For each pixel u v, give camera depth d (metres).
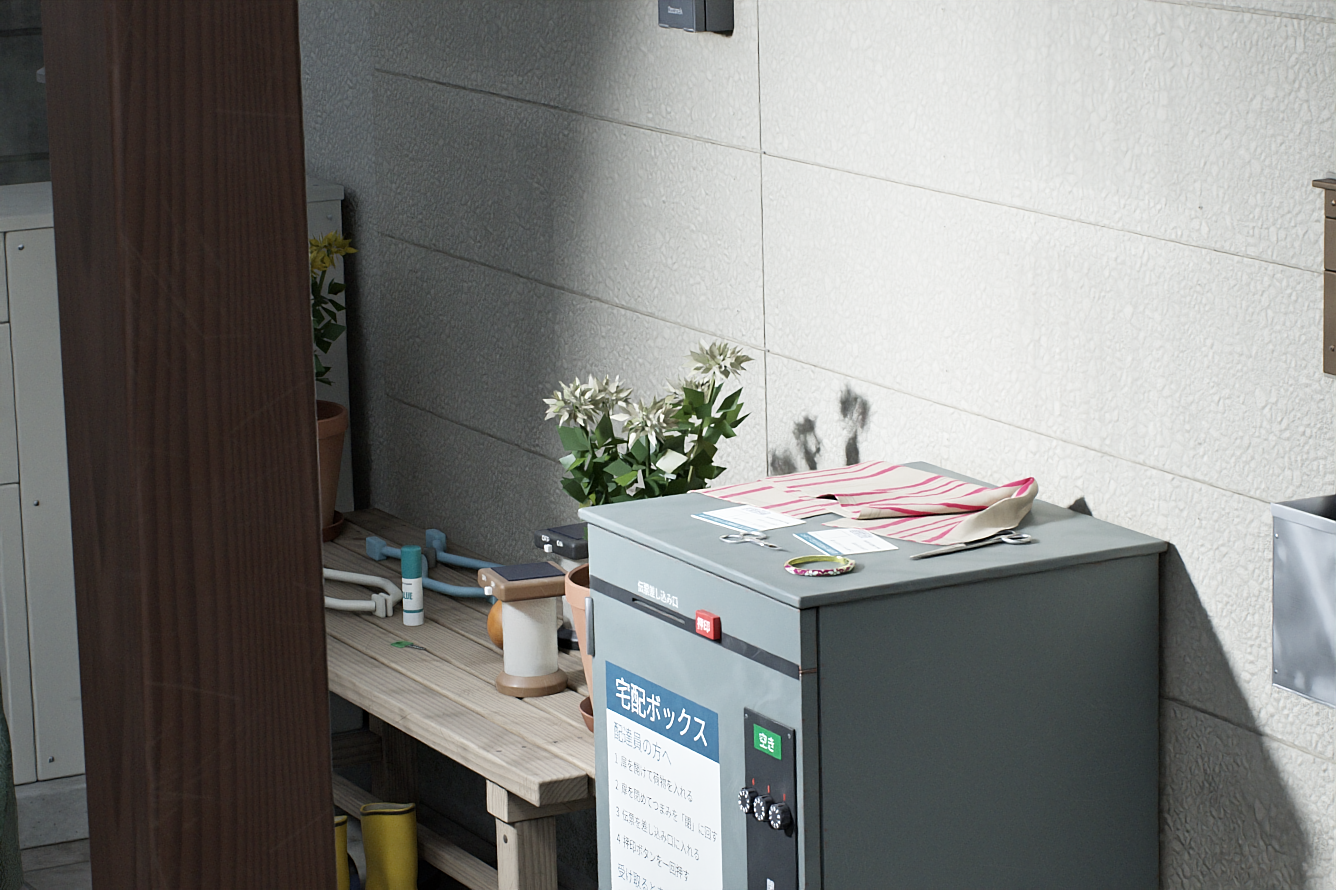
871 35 4.244
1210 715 3.834
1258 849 3.787
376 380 5.546
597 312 4.906
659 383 4.780
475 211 5.188
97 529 1.995
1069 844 3.863
